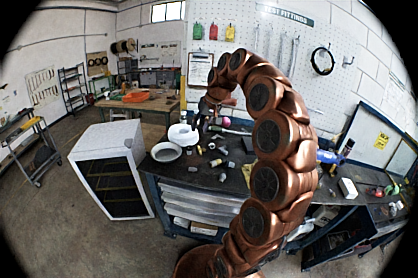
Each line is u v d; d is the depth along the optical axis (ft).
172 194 2.169
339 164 2.050
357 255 2.230
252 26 2.059
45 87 6.972
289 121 0.530
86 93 12.512
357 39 1.286
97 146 2.507
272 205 0.563
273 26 1.937
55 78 7.763
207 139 2.694
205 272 1.411
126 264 2.757
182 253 3.318
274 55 2.349
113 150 2.449
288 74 2.435
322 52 1.872
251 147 2.411
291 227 0.597
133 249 3.181
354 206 1.534
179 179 1.850
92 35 9.867
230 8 1.917
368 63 1.451
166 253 3.262
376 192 1.551
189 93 3.232
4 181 2.829
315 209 3.699
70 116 10.602
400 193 1.329
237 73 0.900
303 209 0.537
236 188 1.782
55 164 5.270
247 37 2.227
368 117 1.997
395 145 1.809
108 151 2.411
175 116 10.616
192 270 1.436
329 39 1.635
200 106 1.583
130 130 3.093
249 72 0.790
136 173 2.873
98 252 2.791
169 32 12.624
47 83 7.049
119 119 9.904
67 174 4.942
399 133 1.556
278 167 0.556
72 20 6.337
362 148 2.482
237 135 2.902
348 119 2.487
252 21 1.993
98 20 9.415
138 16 11.559
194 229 3.166
